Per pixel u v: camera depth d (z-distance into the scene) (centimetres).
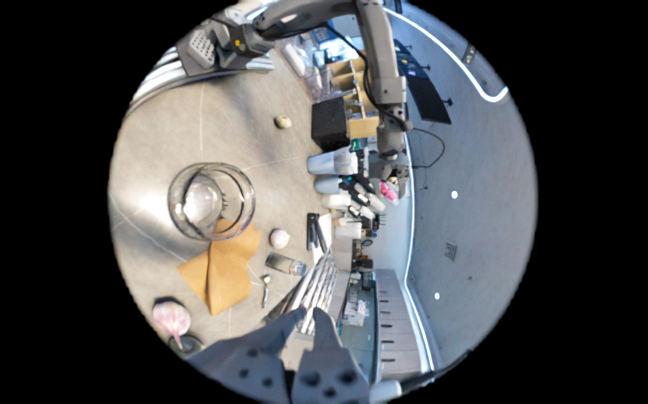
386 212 315.9
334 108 47.0
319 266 98.6
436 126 149.2
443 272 131.9
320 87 58.9
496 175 48.8
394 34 110.4
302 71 37.3
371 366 65.3
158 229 6.4
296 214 39.5
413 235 256.6
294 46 29.9
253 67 14.8
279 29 5.2
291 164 37.1
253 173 23.0
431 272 170.3
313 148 54.2
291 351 68.2
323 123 48.8
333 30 6.3
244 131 19.6
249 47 6.0
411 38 76.6
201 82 8.5
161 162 6.8
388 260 305.8
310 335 65.6
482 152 64.3
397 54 107.7
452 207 135.5
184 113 8.1
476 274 61.1
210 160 13.9
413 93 107.5
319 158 45.4
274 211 29.3
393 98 8.6
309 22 5.0
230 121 16.2
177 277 7.3
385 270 299.1
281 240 25.8
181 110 7.5
